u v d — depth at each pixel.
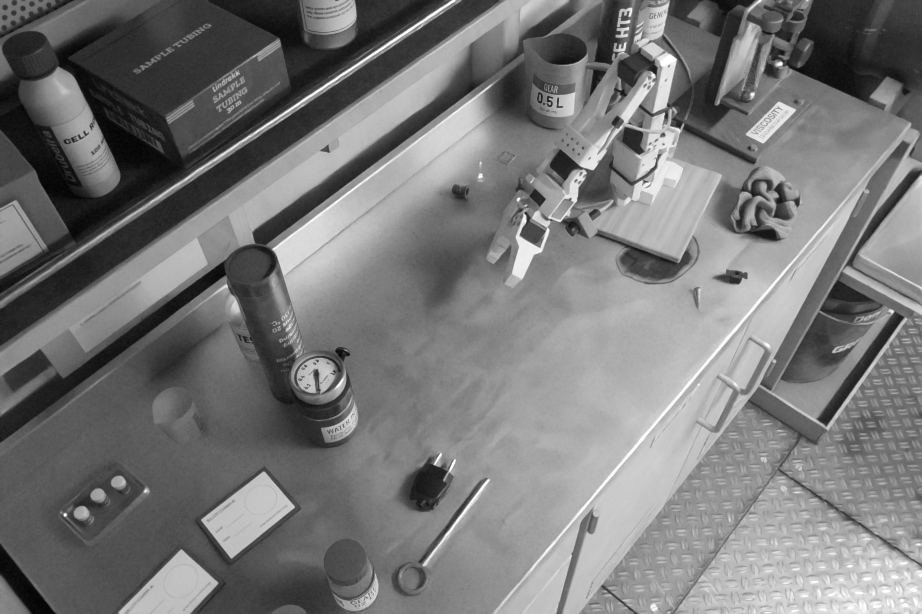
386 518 0.903
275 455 0.952
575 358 1.020
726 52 1.208
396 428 0.969
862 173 1.197
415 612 0.842
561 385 0.998
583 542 1.120
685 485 1.874
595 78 1.250
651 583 1.745
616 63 0.961
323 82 0.653
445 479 0.913
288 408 0.989
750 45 1.179
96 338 0.949
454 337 1.044
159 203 0.626
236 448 0.959
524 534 0.888
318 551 0.883
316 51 0.733
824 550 1.777
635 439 0.952
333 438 0.936
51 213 0.573
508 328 1.050
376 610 0.844
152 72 0.636
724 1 1.489
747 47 1.174
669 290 1.079
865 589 1.726
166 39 0.660
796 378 2.002
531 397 0.989
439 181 1.211
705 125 1.250
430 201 1.187
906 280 1.563
